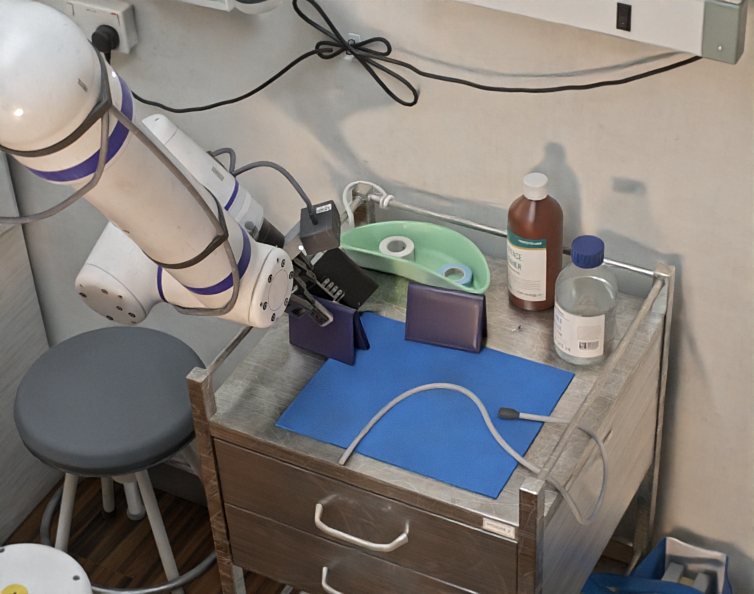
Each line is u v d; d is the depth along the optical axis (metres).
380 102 2.455
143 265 2.043
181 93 2.643
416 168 2.497
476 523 2.090
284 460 2.204
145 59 2.637
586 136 2.310
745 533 2.614
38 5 1.511
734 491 2.572
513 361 2.288
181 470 3.237
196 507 3.270
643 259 2.390
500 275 2.439
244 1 2.191
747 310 2.351
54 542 3.213
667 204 2.311
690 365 2.464
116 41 2.581
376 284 2.386
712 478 2.578
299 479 2.212
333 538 2.254
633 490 2.466
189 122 2.673
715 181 2.248
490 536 2.092
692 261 2.348
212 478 2.302
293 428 2.208
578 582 2.315
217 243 1.864
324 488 2.198
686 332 2.431
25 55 1.471
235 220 1.950
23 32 1.477
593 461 2.206
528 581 2.104
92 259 2.053
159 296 2.059
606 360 2.283
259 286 1.989
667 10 1.987
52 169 1.585
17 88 1.473
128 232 1.782
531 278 2.333
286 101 2.544
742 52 1.996
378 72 2.423
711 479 2.581
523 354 2.302
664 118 2.229
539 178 2.275
